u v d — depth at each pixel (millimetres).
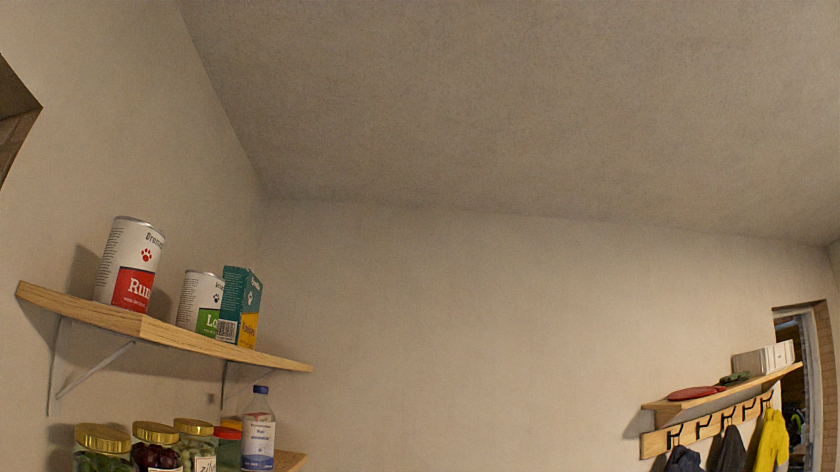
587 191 1100
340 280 1123
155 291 563
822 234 1267
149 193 534
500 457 922
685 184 1000
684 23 482
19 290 229
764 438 823
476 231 1235
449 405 986
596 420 980
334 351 1027
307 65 680
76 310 237
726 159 839
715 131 739
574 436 956
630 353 1084
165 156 573
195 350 340
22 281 235
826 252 1425
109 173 416
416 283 1140
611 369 1057
